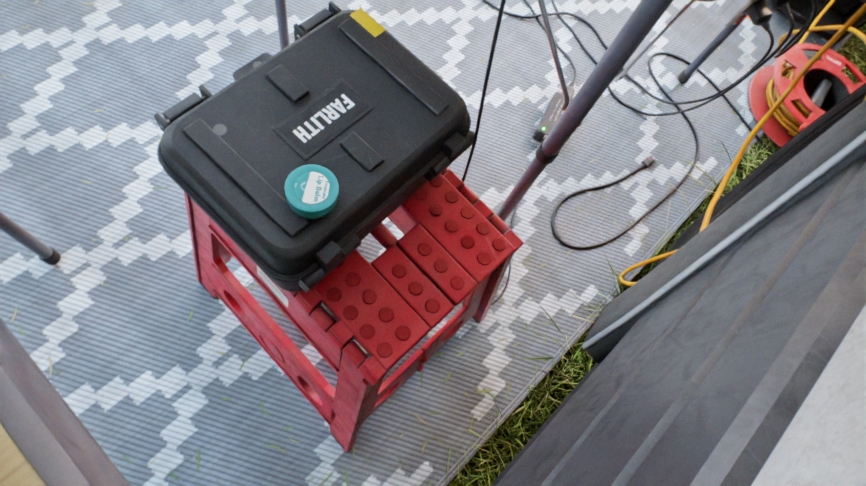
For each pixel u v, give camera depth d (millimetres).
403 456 841
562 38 1216
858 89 898
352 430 685
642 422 297
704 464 221
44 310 829
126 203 912
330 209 425
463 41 1165
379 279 530
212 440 804
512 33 1197
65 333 823
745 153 1186
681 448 245
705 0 362
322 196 420
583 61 1201
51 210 886
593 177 1092
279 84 469
